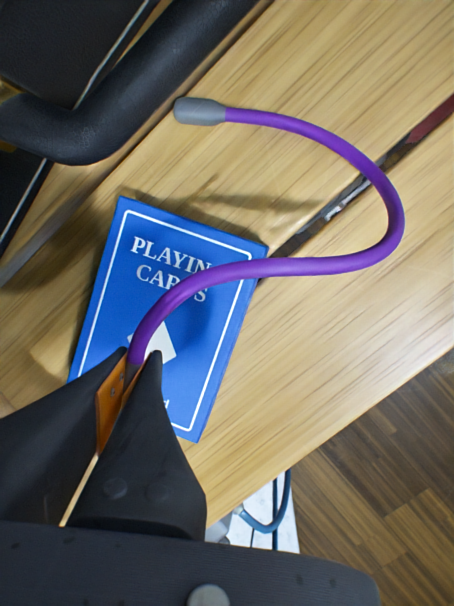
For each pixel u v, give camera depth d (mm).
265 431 202
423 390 1058
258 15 190
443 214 177
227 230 191
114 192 196
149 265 179
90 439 115
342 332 190
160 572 59
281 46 177
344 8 171
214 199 190
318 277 188
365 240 183
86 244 202
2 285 230
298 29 175
